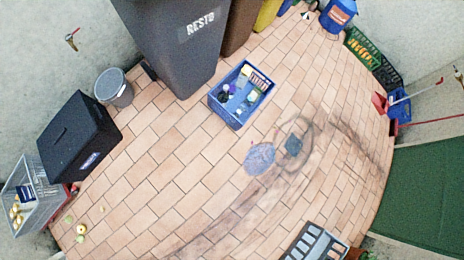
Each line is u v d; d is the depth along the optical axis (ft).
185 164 3.162
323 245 2.189
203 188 2.973
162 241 2.482
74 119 2.369
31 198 1.668
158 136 3.382
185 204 2.837
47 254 1.535
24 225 1.230
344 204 2.582
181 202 2.852
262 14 3.736
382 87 3.974
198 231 2.604
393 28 2.878
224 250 2.415
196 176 3.068
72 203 2.617
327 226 2.419
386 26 3.116
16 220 1.247
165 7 1.188
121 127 3.439
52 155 2.072
